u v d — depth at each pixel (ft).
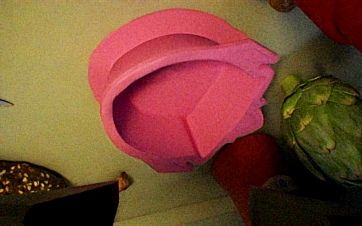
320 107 1.211
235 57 1.014
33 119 1.142
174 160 1.227
